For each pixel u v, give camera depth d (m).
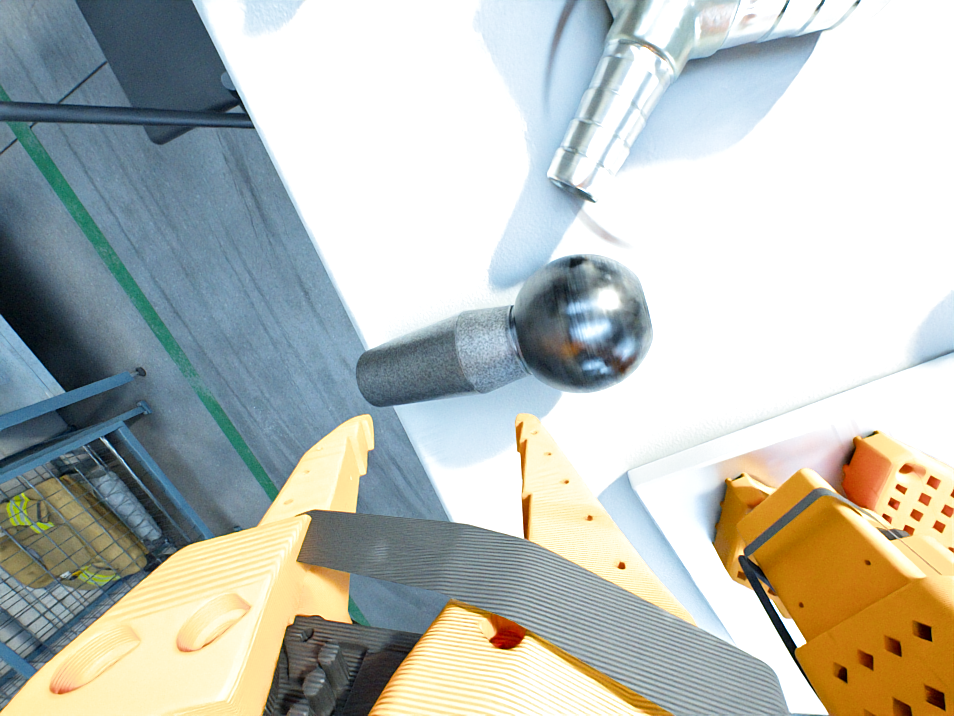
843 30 0.113
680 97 0.127
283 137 0.160
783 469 0.160
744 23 0.101
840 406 0.150
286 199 0.927
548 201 0.149
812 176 0.129
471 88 0.138
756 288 0.147
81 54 0.879
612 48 0.108
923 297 0.137
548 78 0.132
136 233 1.060
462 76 0.137
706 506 0.176
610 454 0.193
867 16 0.099
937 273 0.133
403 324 0.186
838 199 0.130
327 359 1.110
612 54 0.108
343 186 0.163
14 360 1.040
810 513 0.117
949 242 0.129
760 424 0.167
